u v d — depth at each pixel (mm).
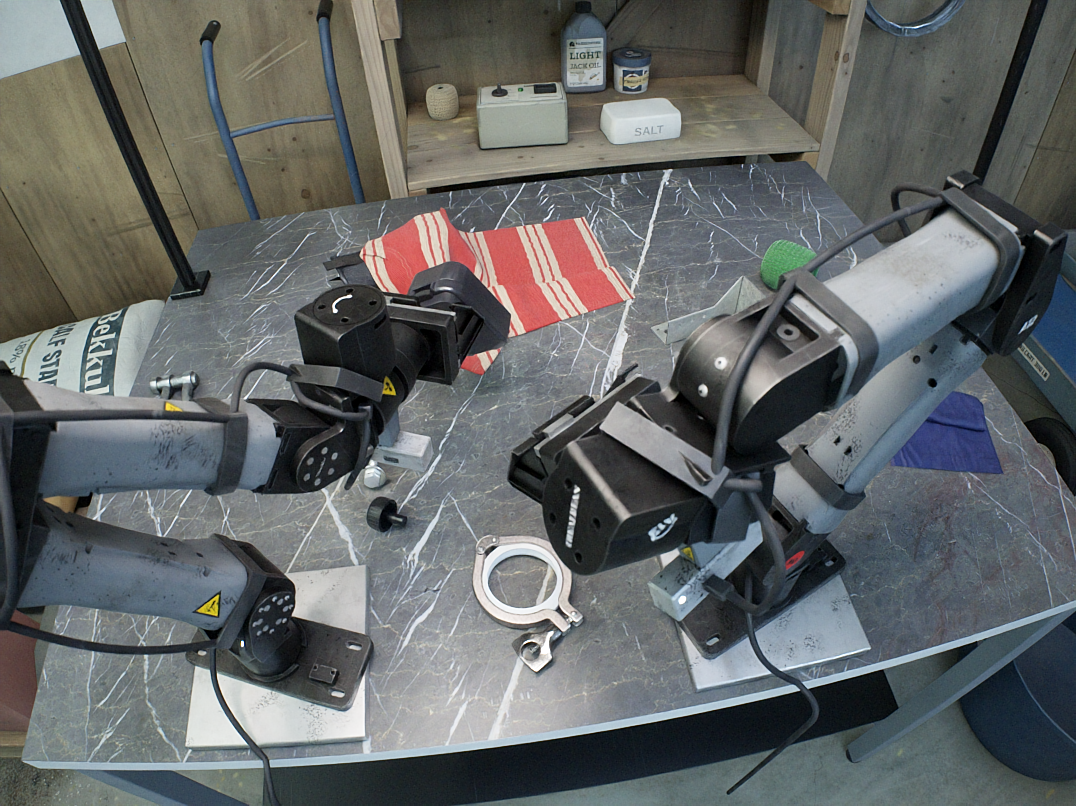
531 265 1028
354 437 504
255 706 563
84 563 352
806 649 578
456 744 552
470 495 738
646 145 1347
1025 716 1040
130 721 560
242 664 576
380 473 740
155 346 950
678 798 1223
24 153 1462
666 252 1043
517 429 802
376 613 642
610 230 1094
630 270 1013
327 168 1692
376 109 1153
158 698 578
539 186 1208
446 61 1535
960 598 610
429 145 1395
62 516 363
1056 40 1635
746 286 859
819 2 1154
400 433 606
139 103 1452
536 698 577
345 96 1556
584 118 1455
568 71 1512
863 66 1674
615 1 1488
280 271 1064
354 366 485
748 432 328
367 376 501
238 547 513
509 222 1125
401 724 564
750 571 546
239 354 924
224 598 465
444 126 1462
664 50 1589
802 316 333
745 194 1164
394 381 549
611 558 323
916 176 1980
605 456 338
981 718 1194
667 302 956
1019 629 731
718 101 1509
